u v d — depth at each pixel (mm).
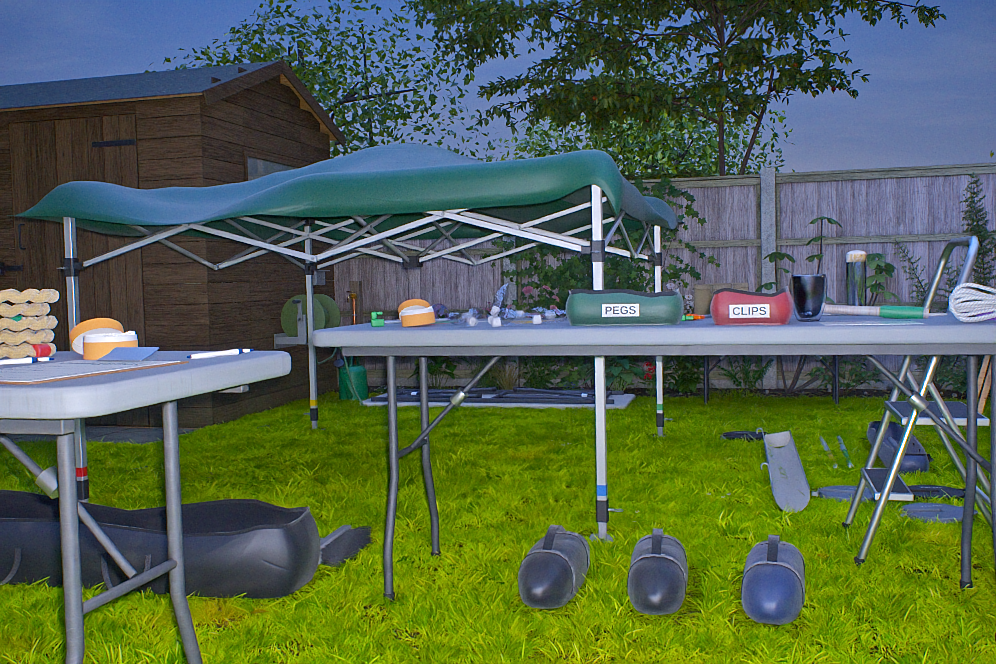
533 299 7356
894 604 2416
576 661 2135
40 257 6004
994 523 2199
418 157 3966
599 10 8984
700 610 2455
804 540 3004
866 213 6769
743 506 3440
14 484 4162
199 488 3961
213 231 3431
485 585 2629
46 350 1722
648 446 4709
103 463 4543
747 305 2228
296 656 2181
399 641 2275
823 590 2510
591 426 5409
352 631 2298
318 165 4028
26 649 2294
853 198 6784
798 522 3263
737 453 4481
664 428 5338
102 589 2727
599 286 3078
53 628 2370
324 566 2906
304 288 6952
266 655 2165
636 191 3885
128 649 2283
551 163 3072
